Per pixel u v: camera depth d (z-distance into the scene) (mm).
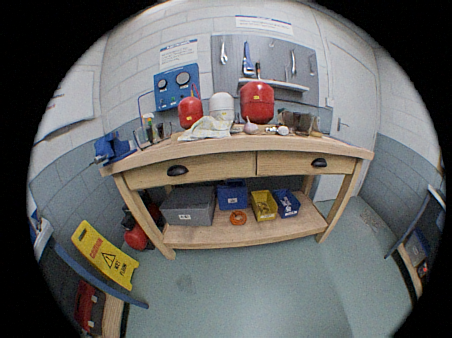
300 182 1233
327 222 819
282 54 488
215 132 395
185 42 380
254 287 712
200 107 455
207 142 369
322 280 657
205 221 870
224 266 862
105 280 536
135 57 330
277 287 691
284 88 683
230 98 431
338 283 591
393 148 628
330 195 1388
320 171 521
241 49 476
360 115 741
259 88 380
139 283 657
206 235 827
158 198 1211
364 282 490
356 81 494
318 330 350
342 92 634
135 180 470
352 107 709
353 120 797
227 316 545
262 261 880
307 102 740
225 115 463
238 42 429
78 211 438
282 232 811
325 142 382
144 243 822
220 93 417
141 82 527
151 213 1020
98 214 679
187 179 499
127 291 562
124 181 459
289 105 786
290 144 389
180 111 434
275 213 884
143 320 408
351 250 786
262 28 322
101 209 726
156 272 774
